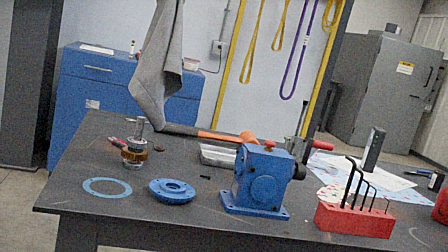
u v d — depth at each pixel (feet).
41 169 9.457
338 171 4.380
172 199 2.604
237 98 11.027
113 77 8.510
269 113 11.313
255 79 10.969
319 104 11.449
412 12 23.791
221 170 3.532
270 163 2.736
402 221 3.355
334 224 2.808
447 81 20.867
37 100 8.861
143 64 2.895
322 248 2.814
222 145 4.318
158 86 2.961
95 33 9.925
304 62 11.082
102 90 8.543
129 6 9.892
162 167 3.266
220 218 2.620
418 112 20.869
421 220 3.489
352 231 2.851
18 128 8.954
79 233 2.463
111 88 8.565
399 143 21.181
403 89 20.349
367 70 20.124
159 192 2.646
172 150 3.752
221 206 2.804
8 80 8.643
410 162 20.151
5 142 8.987
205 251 2.654
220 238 2.647
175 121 9.011
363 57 20.692
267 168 2.743
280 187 2.801
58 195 2.411
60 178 2.638
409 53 19.862
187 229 2.439
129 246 2.547
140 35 10.125
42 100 10.085
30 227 7.084
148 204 2.573
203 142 4.258
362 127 20.532
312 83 11.293
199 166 3.499
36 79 8.738
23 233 6.865
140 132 3.032
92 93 8.524
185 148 3.906
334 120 22.413
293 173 2.789
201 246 2.639
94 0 9.716
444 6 22.640
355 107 20.583
